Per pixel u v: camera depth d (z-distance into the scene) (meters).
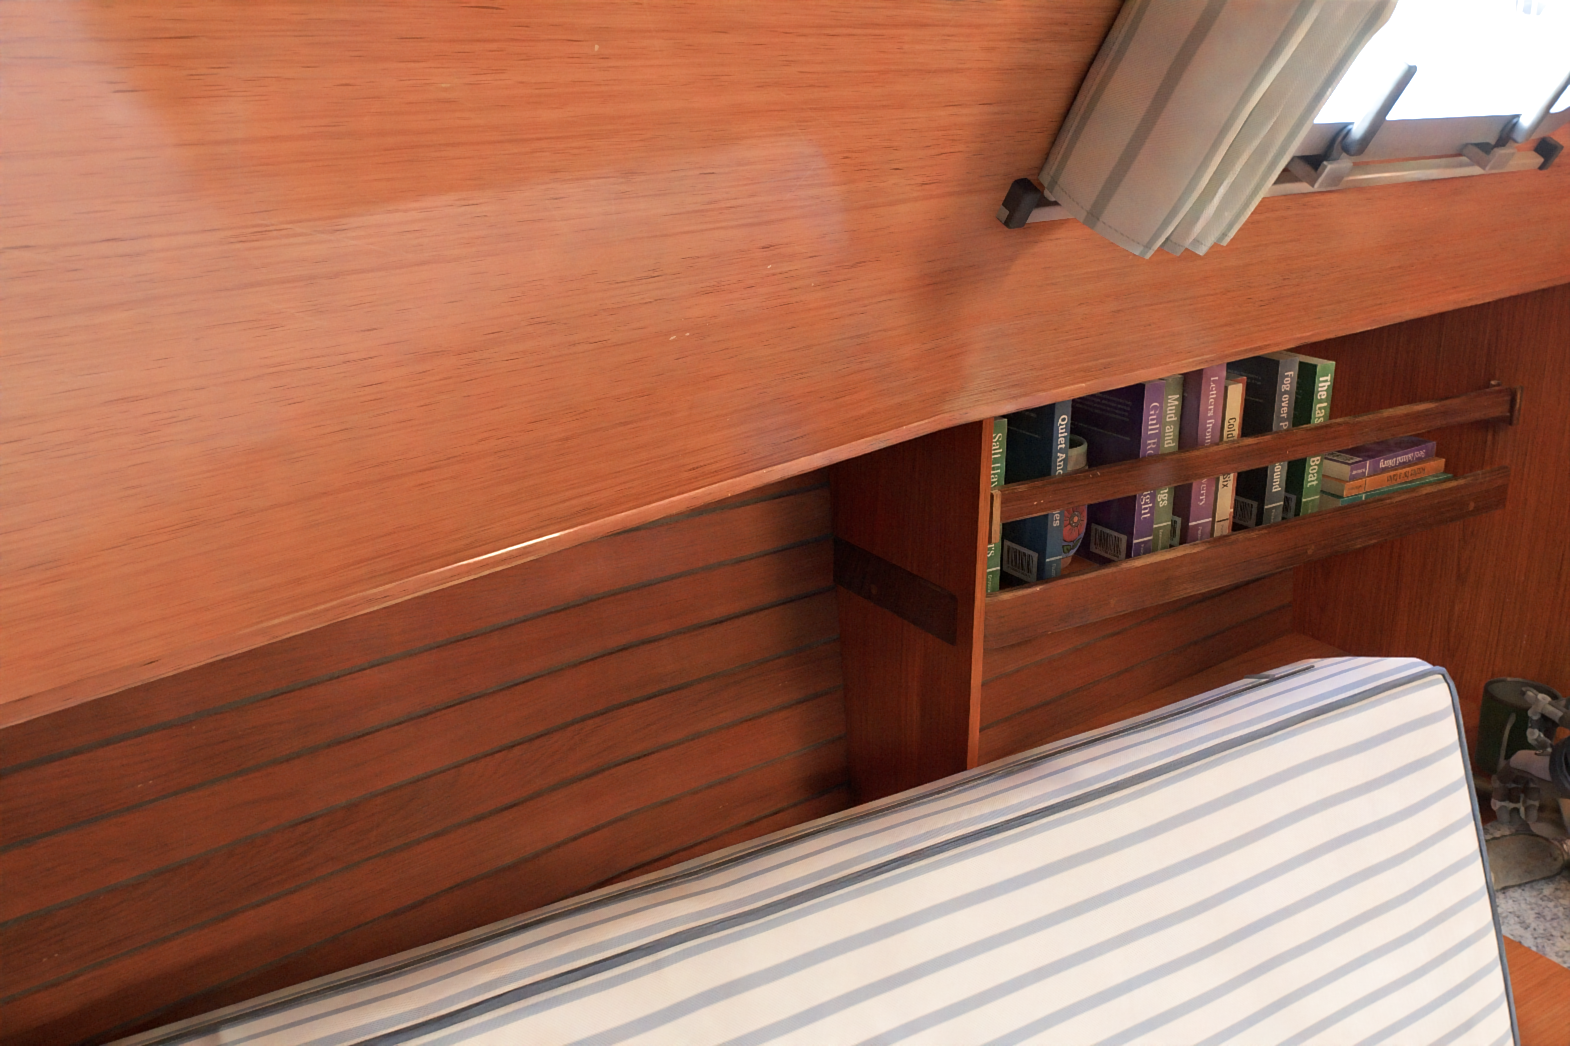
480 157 0.442
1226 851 0.732
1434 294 1.176
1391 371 1.800
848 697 1.478
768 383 0.665
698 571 1.365
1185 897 0.712
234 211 0.393
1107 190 0.660
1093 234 0.781
